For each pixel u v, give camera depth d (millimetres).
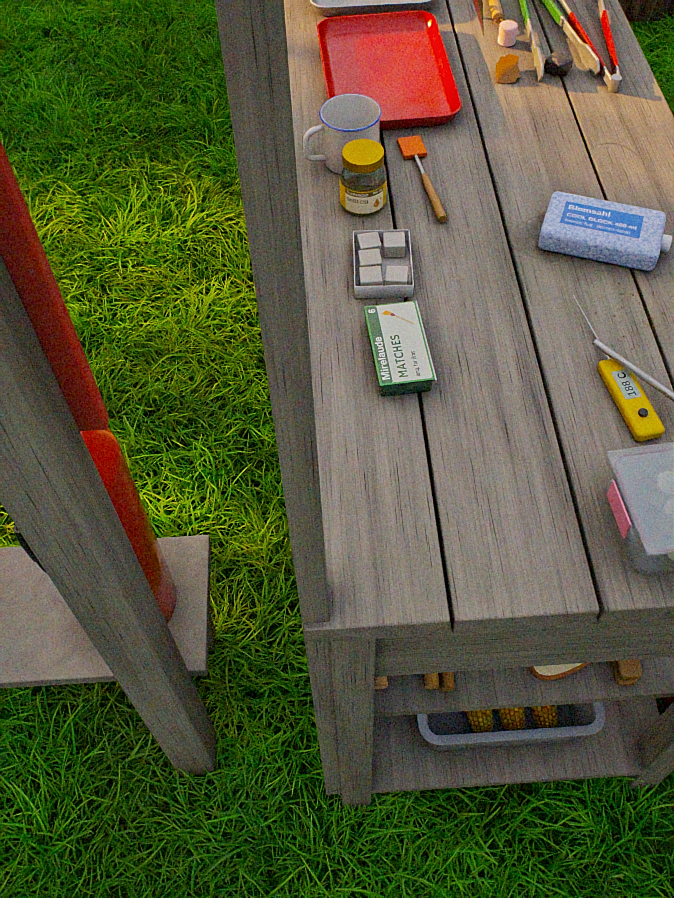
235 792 1546
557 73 1386
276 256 474
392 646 969
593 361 1053
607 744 1458
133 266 2316
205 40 2868
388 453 986
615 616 882
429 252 1170
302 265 483
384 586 892
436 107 1349
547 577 892
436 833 1480
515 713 1452
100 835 1503
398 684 1284
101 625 1022
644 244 1115
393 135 1318
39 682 1348
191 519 1863
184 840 1488
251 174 430
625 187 1233
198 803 1515
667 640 1001
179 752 1449
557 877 1441
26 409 686
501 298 1117
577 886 1420
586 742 1461
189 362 2115
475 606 876
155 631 1108
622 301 1108
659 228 1132
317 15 1521
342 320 1105
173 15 2994
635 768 1434
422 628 880
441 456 981
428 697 1271
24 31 2939
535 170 1261
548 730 1356
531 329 1095
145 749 1585
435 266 1154
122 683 1178
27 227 629
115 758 1565
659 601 873
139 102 2719
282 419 595
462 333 1085
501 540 918
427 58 1426
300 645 1687
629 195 1223
